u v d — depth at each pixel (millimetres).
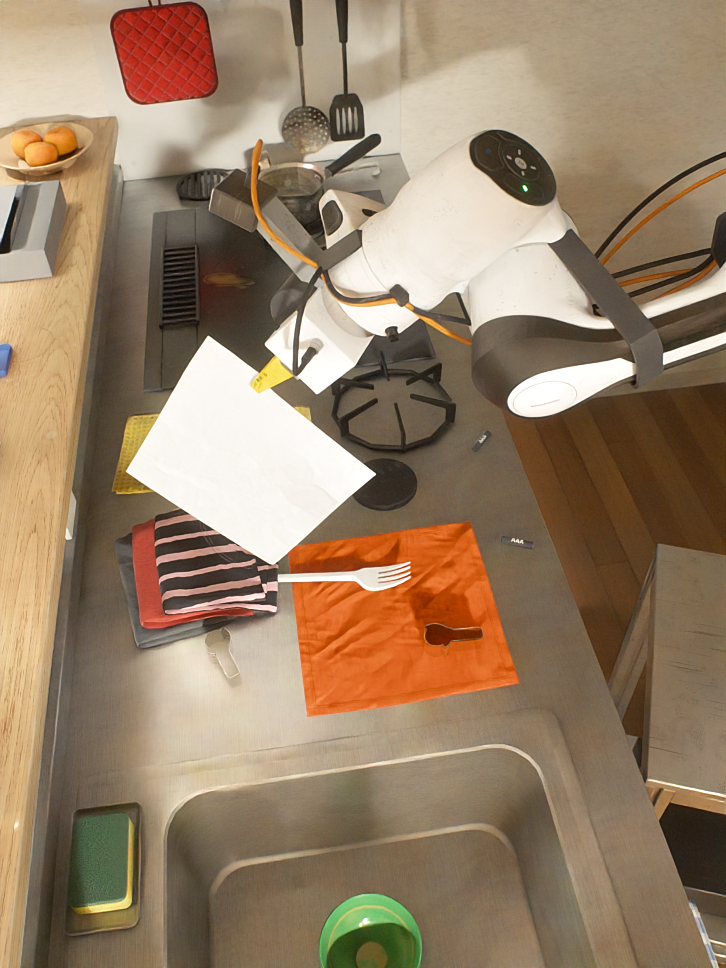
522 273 641
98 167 1633
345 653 1043
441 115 1916
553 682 1009
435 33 1783
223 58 1748
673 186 2136
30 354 1230
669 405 2600
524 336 614
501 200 583
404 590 1106
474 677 1016
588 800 909
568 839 878
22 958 776
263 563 1125
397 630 1064
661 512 2303
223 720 986
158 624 1063
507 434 1304
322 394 1379
